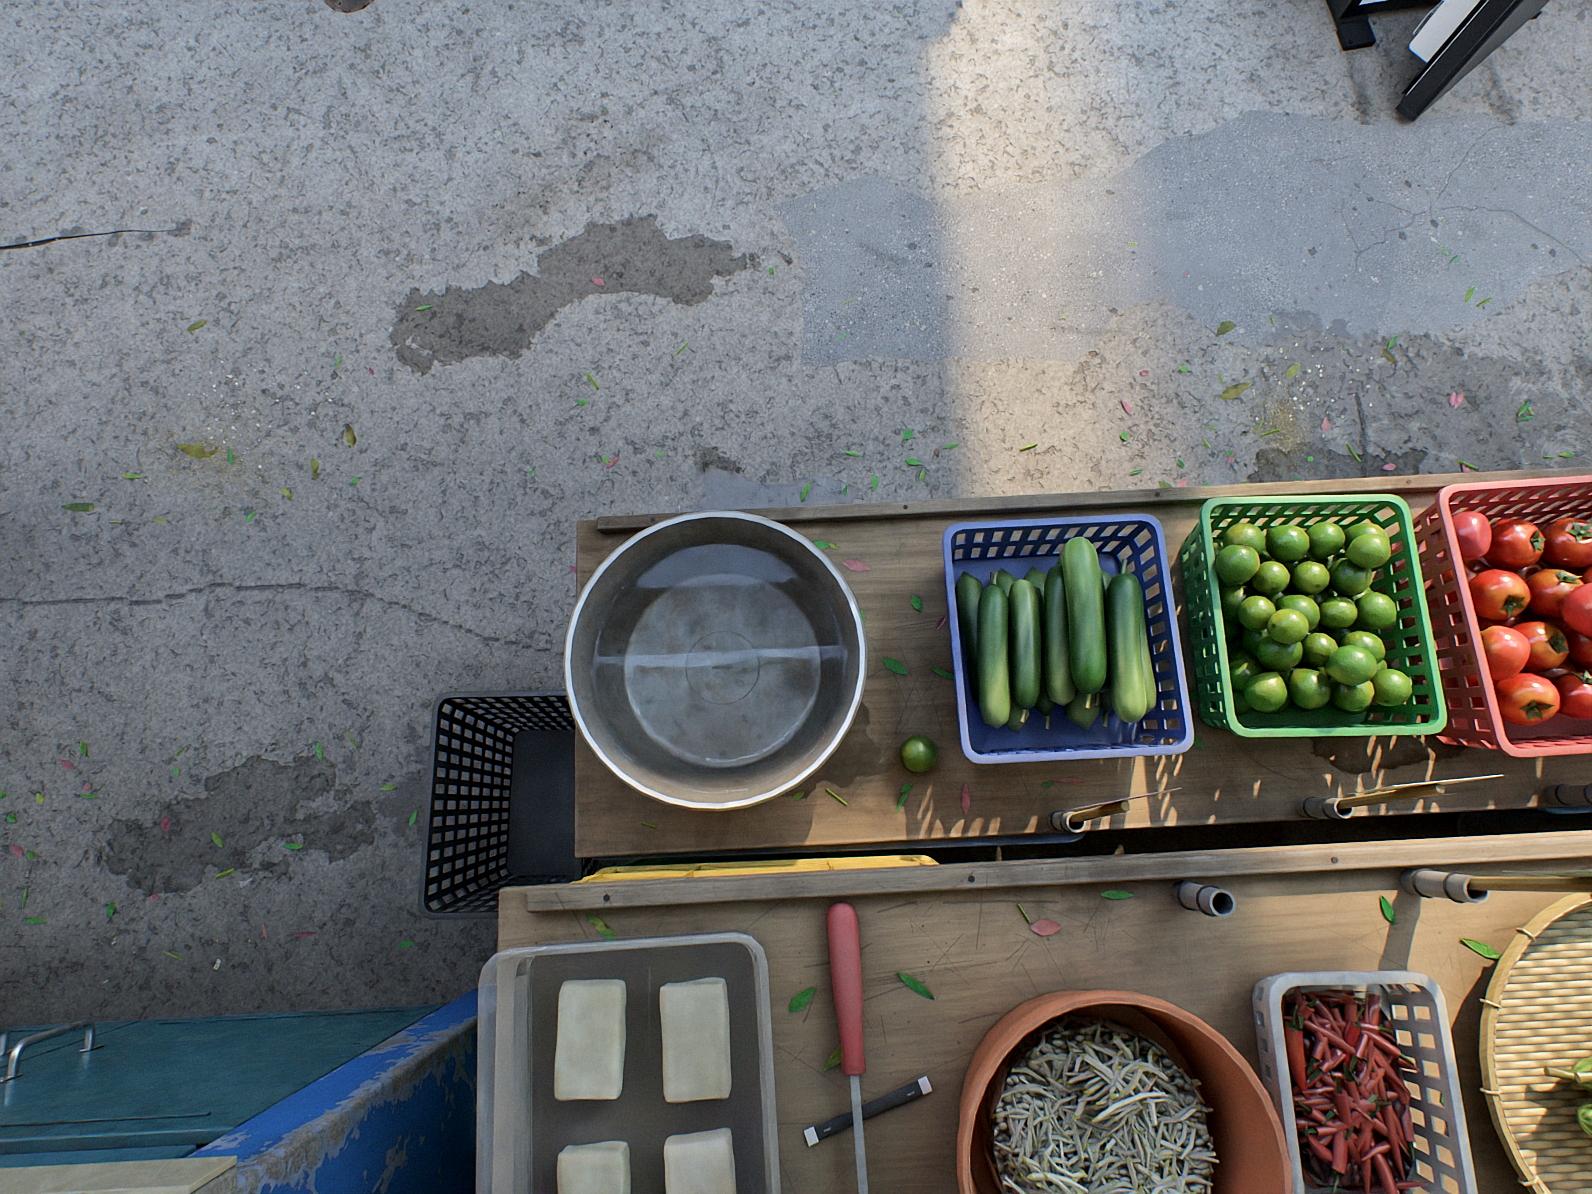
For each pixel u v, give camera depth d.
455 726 1.446
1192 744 1.029
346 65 1.737
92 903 1.388
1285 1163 0.628
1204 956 0.753
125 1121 0.824
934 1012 0.744
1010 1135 0.680
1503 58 1.722
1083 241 1.636
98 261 1.644
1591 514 1.060
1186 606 1.065
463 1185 1.061
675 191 1.668
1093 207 1.652
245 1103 0.860
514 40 1.748
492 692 1.207
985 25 1.748
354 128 1.705
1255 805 1.013
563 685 1.460
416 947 1.370
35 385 1.588
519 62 1.736
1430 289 1.609
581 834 1.011
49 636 1.485
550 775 1.424
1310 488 1.079
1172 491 1.080
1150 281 1.616
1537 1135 0.717
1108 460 1.542
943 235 1.641
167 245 1.650
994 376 1.579
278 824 1.413
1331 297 1.607
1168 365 1.581
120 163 1.691
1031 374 1.579
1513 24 1.585
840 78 1.722
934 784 1.021
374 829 1.410
